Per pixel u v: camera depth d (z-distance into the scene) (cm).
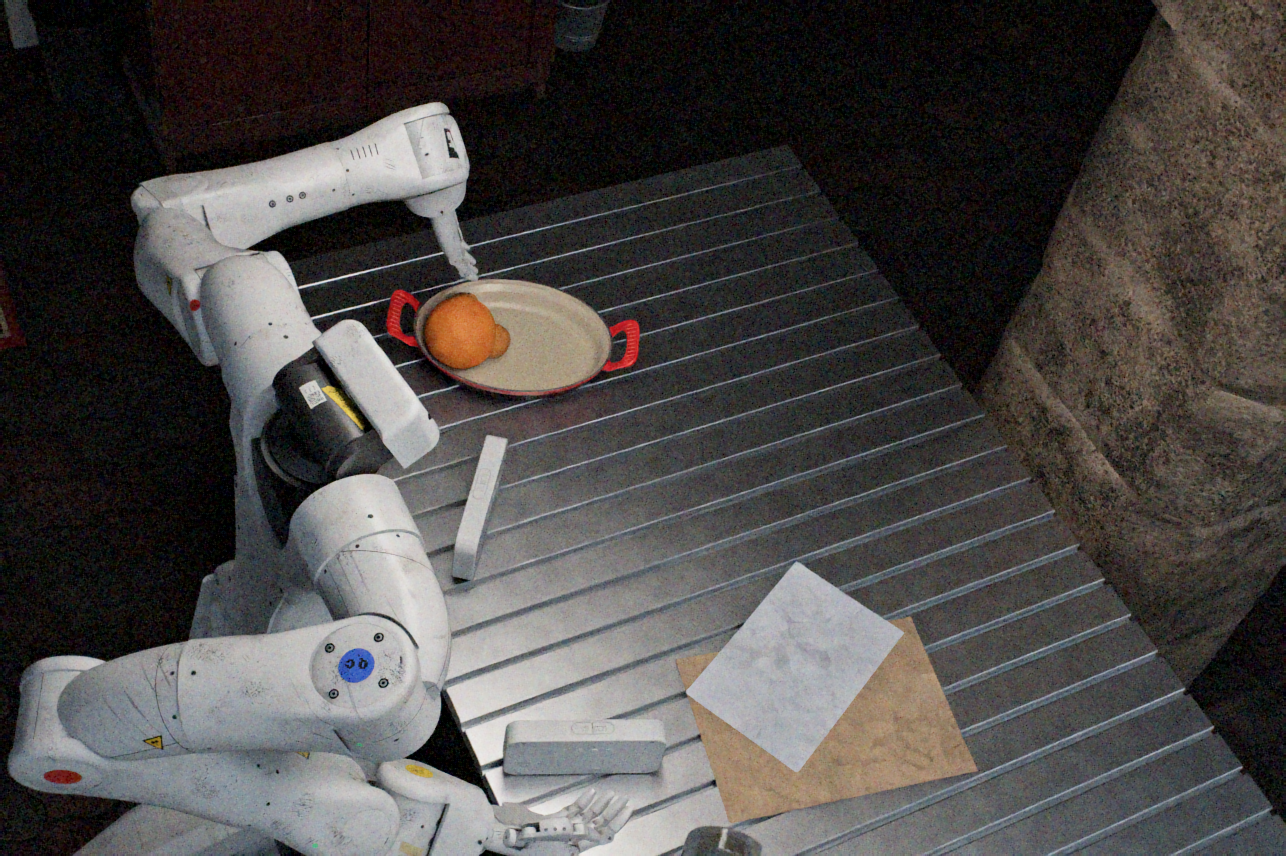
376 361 145.4
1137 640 221.6
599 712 203.2
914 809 202.7
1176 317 221.9
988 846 199.8
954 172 396.0
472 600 210.3
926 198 389.0
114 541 300.6
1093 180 229.5
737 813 197.4
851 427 237.1
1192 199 212.7
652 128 390.4
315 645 135.1
